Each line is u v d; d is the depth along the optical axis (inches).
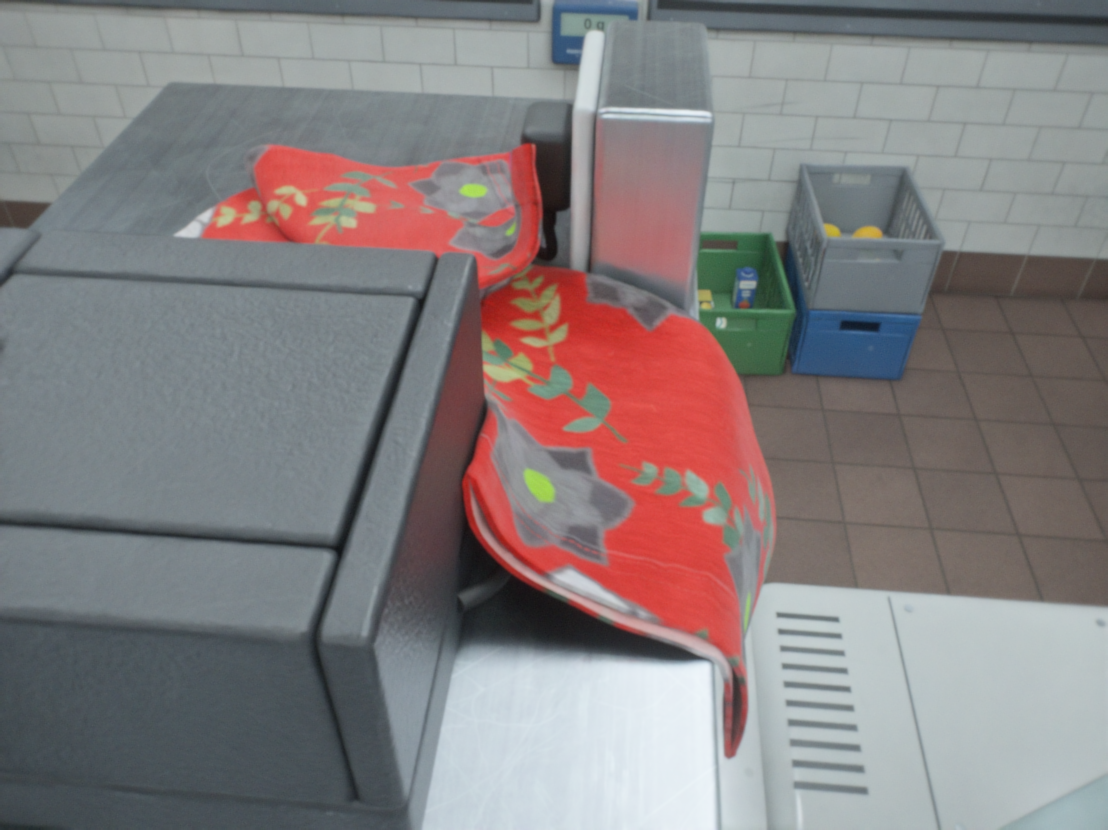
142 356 9.55
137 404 9.00
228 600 7.31
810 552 84.60
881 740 37.06
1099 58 95.48
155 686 7.69
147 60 104.58
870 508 88.63
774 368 102.31
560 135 15.69
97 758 8.64
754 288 108.99
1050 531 86.67
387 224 17.22
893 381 102.54
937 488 90.64
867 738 37.12
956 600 42.35
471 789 10.26
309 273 10.69
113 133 110.96
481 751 10.59
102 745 8.46
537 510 12.24
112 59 104.87
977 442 95.47
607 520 12.64
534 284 16.06
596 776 10.38
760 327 98.66
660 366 15.09
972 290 114.83
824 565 83.50
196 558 7.62
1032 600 80.84
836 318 97.77
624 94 14.39
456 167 20.43
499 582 11.61
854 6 93.40
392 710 7.91
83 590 7.37
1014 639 40.62
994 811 34.97
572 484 13.03
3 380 9.25
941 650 40.18
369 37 100.66
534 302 15.91
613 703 11.05
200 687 7.63
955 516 87.97
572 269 16.25
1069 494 90.16
